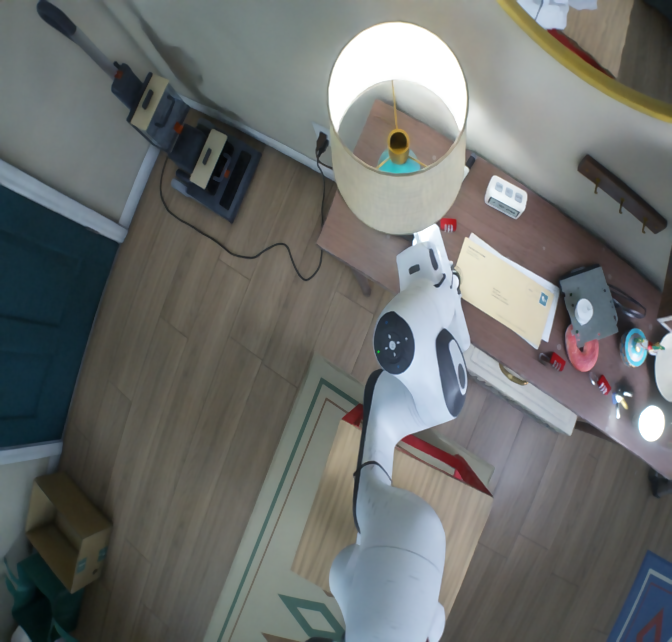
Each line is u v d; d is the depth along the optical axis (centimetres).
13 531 164.1
